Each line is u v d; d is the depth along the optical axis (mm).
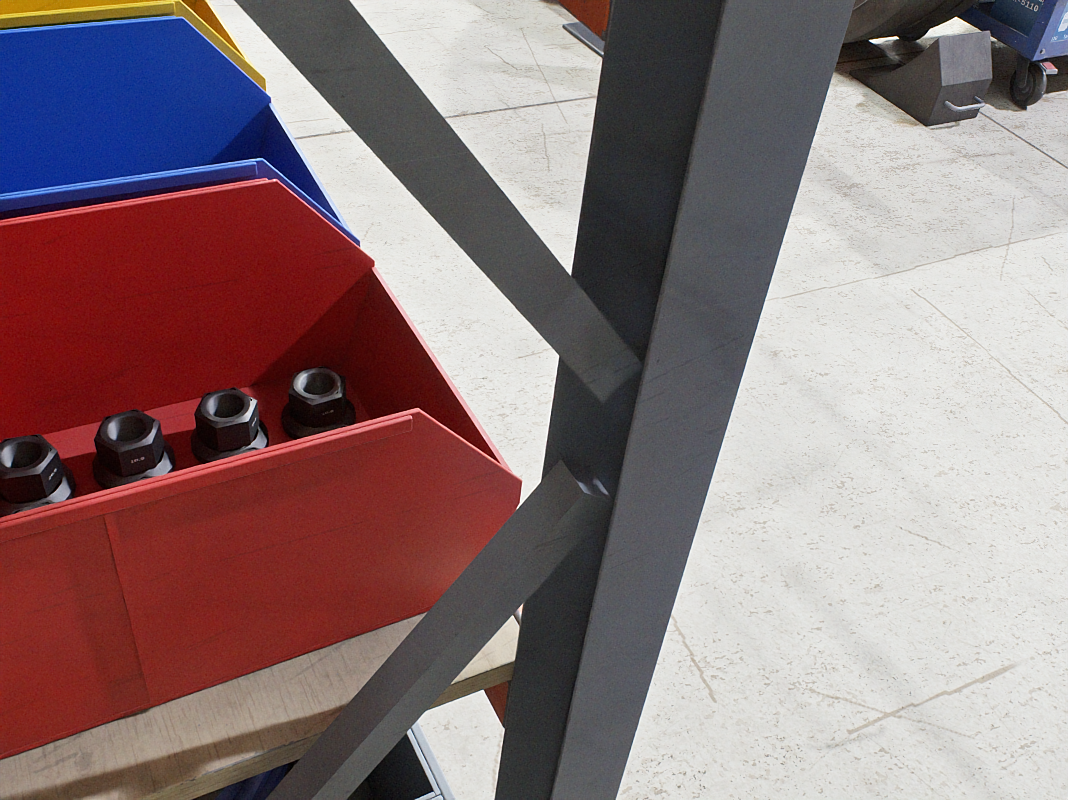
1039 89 2489
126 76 759
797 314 1820
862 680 1271
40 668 463
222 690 527
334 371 707
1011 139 2415
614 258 393
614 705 513
